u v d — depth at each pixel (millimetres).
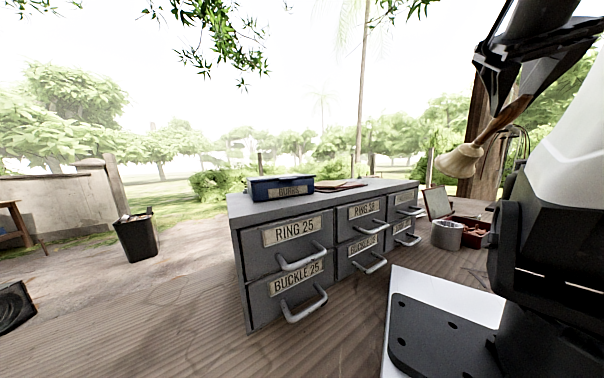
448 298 169
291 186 199
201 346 147
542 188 78
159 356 141
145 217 1680
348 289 206
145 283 1307
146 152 12757
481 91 711
